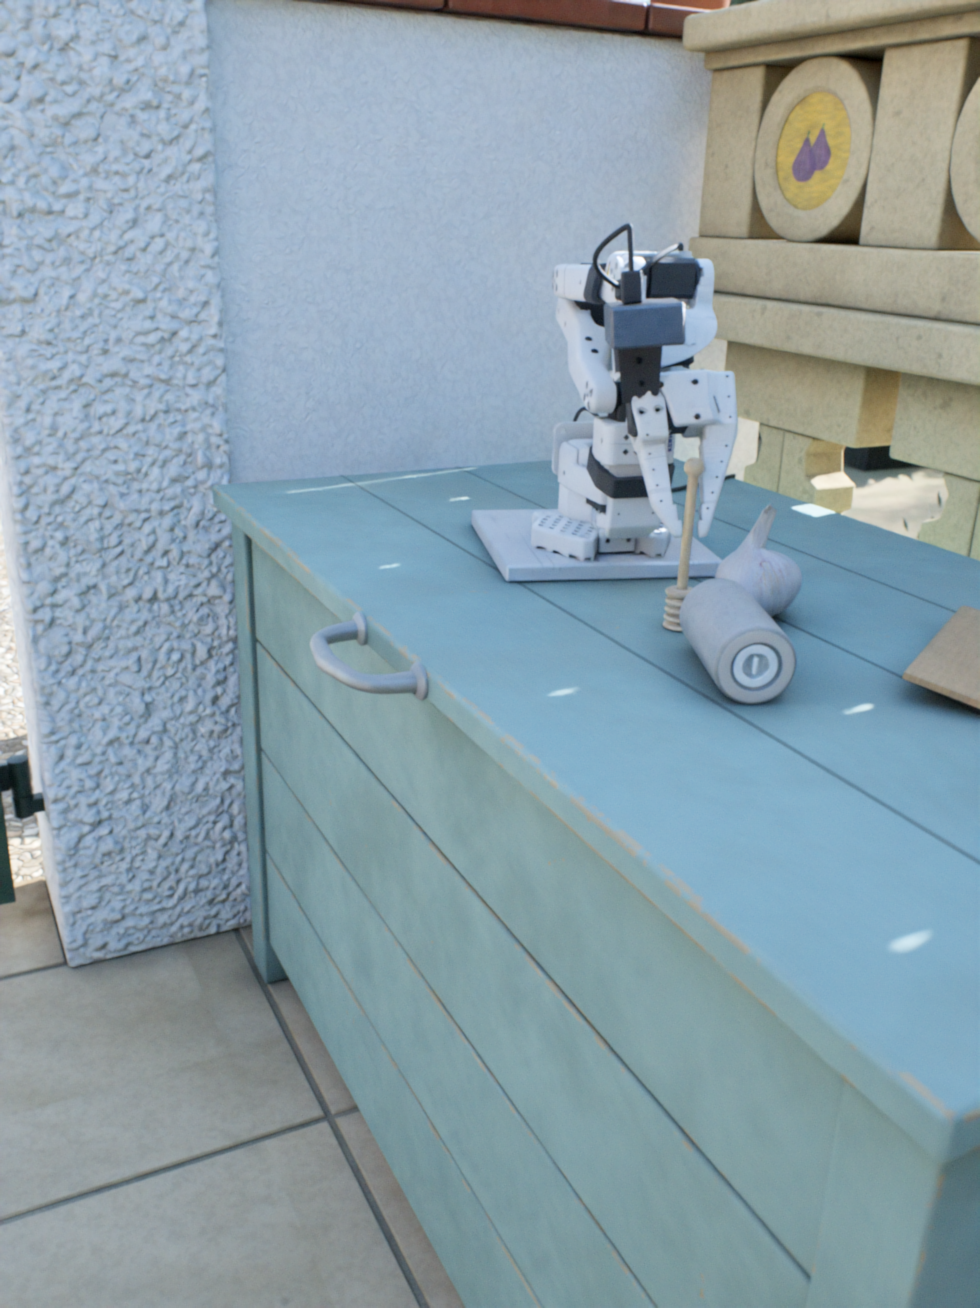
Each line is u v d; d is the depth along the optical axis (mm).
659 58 1229
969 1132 357
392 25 1097
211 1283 901
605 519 854
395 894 841
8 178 988
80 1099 1081
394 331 1199
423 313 1205
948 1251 397
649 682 667
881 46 1017
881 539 979
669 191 1284
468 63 1141
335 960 1007
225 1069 1123
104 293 1052
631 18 1182
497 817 663
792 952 427
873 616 789
